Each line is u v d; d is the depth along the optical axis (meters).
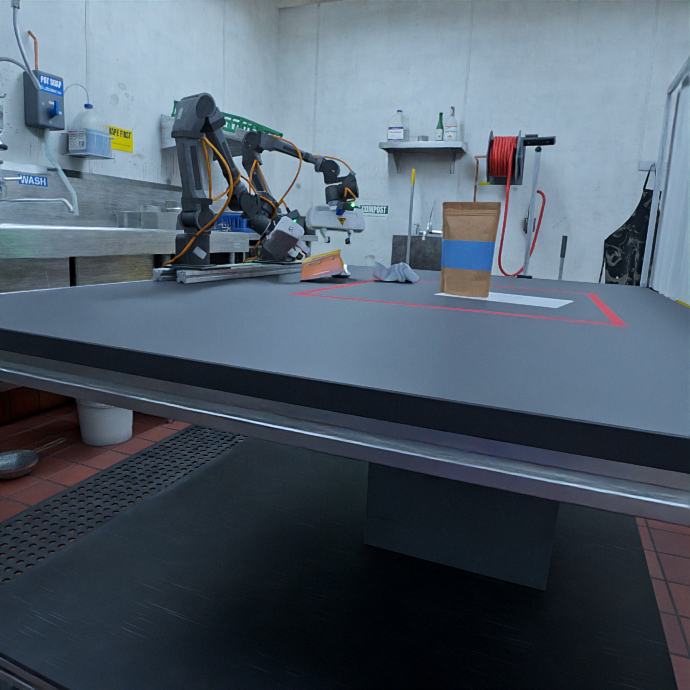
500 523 1.056
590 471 0.421
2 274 1.671
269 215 1.543
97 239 1.901
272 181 4.471
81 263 1.963
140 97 2.956
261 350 0.599
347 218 1.718
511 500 1.039
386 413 0.471
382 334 0.734
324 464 1.595
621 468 0.411
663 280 1.712
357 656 0.860
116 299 0.962
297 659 0.847
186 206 1.363
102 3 2.619
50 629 0.876
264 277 1.573
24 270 1.744
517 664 0.853
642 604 1.009
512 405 0.438
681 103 1.737
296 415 0.519
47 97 2.306
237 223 3.324
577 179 3.648
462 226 1.290
